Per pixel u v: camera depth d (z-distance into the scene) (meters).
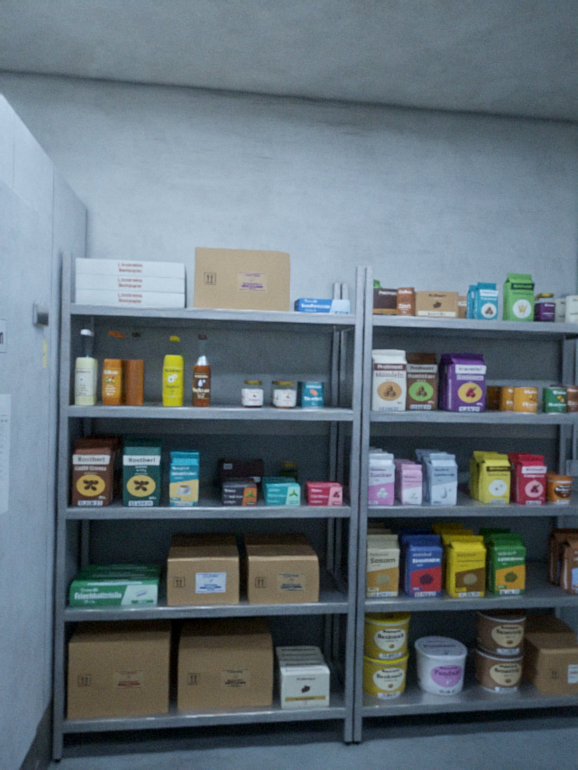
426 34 2.379
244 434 2.938
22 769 1.716
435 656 2.638
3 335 1.478
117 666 2.415
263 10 2.249
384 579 2.577
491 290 2.619
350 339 3.002
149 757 2.412
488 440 3.111
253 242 2.928
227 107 2.900
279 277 2.472
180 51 2.551
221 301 2.445
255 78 2.767
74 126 2.805
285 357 2.959
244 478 2.686
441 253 3.059
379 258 3.015
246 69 2.687
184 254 2.884
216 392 2.916
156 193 2.861
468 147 3.069
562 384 3.122
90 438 2.526
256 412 2.442
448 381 2.674
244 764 2.383
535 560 3.159
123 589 2.428
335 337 2.953
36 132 2.783
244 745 2.505
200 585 2.459
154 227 2.863
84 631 2.498
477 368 2.631
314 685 2.518
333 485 2.569
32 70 2.745
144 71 2.728
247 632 2.644
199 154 2.885
